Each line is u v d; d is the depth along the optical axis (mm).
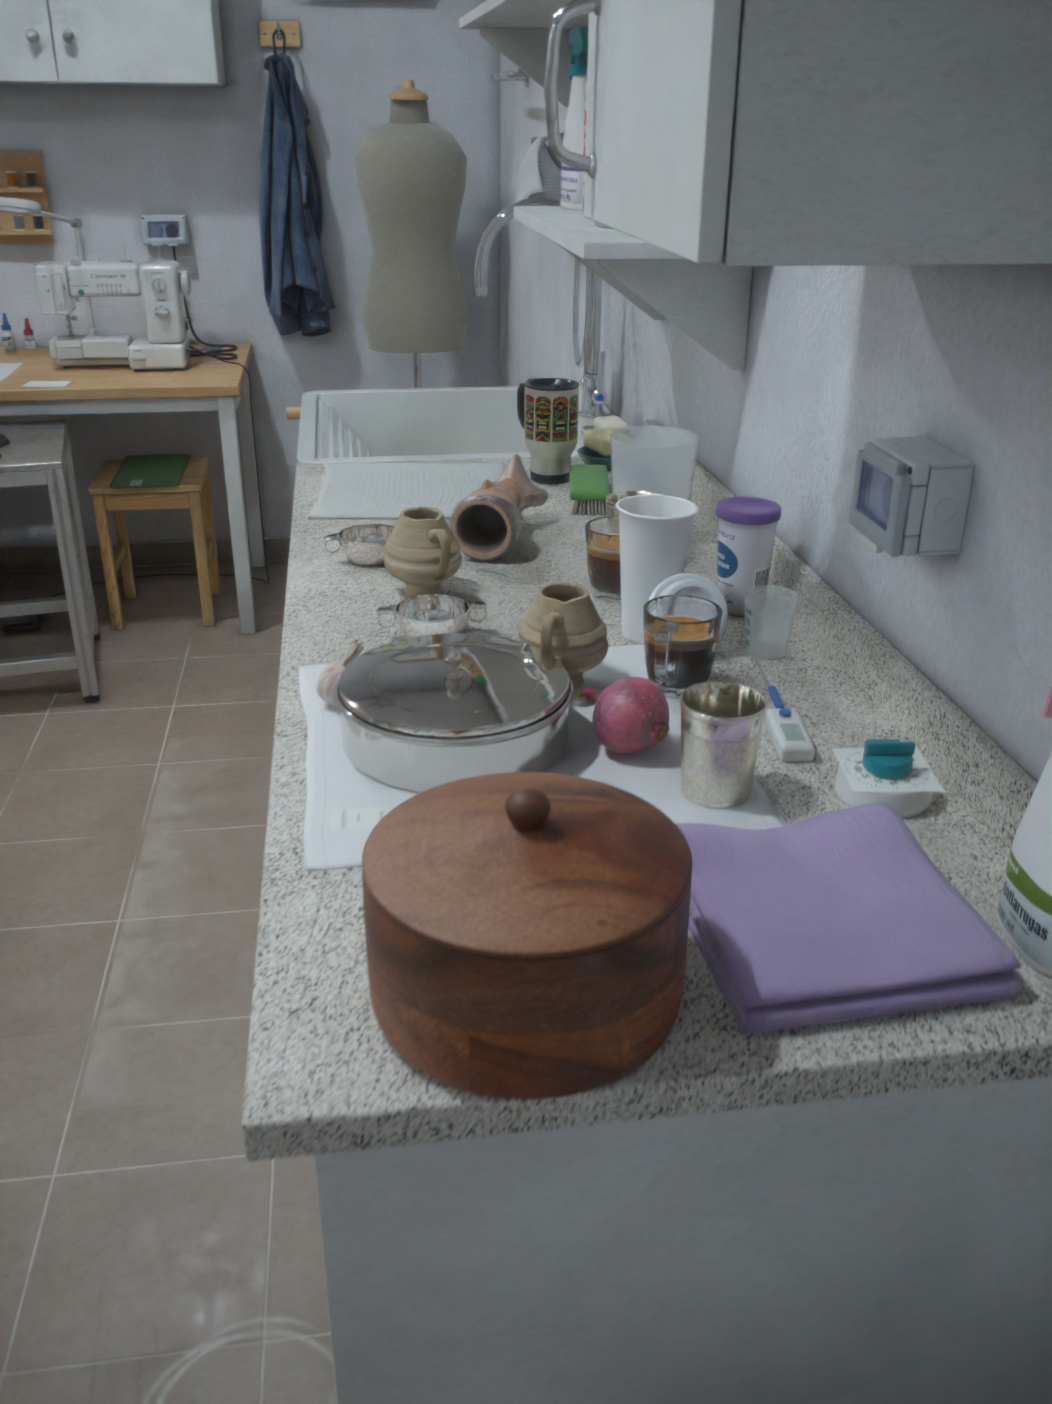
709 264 1574
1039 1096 826
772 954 826
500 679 1133
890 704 1208
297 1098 742
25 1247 1715
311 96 3723
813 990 800
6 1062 2046
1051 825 830
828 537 1387
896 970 820
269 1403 1512
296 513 1815
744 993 794
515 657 1181
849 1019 809
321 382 4094
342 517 1791
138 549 4236
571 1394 889
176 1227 1748
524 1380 874
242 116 3719
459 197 3585
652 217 905
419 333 3673
